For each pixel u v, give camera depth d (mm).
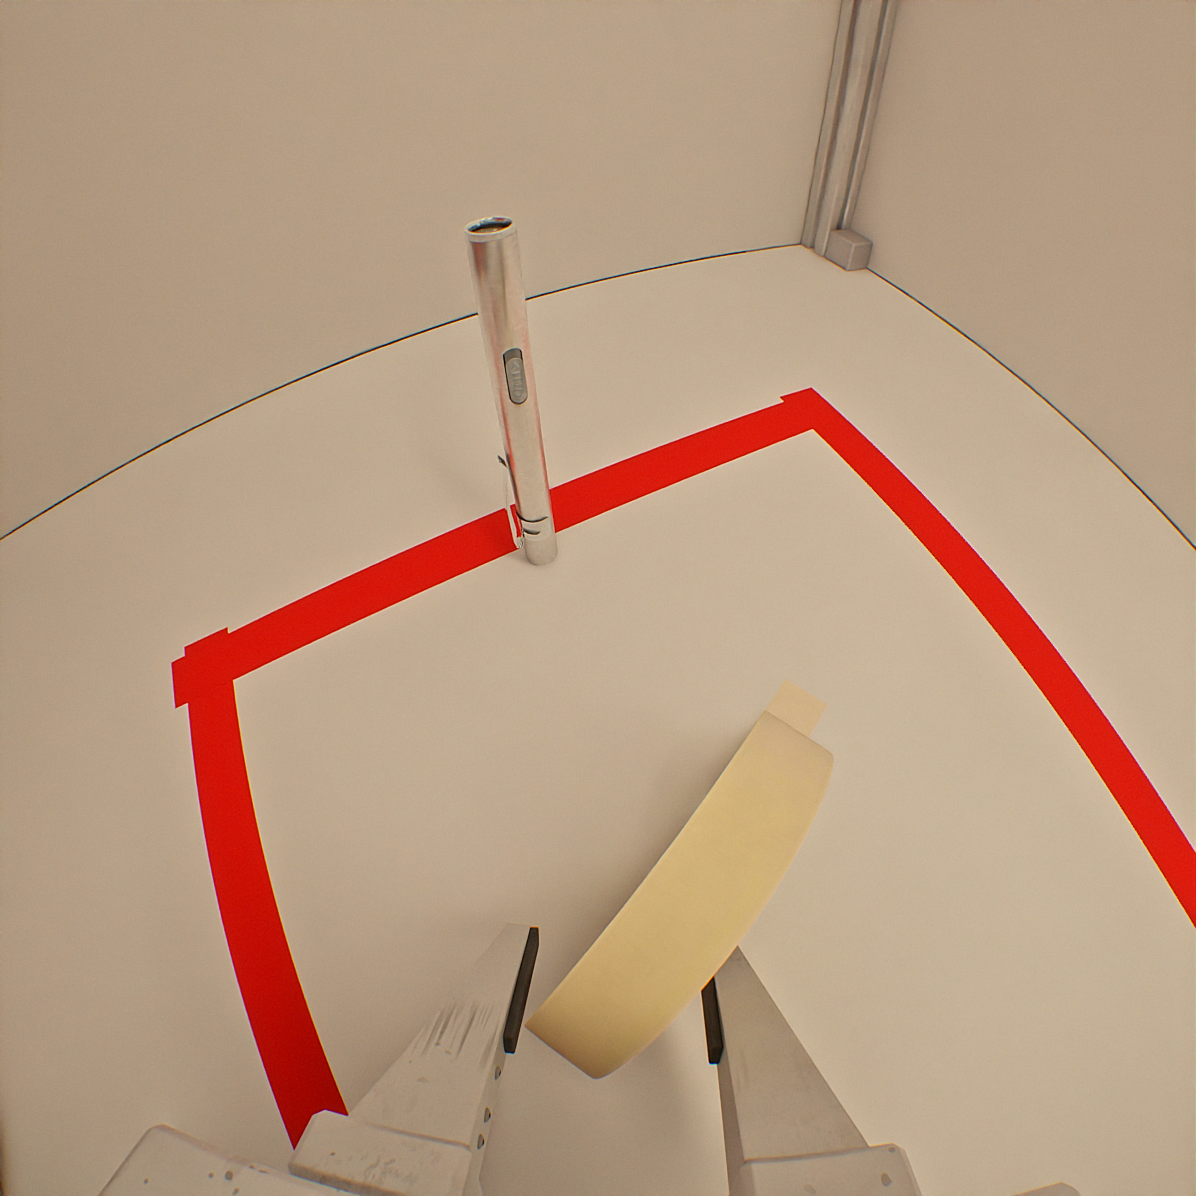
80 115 154
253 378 321
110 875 170
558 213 333
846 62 289
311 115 216
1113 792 177
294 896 173
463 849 184
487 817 190
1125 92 168
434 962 162
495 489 274
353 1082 138
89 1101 119
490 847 184
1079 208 228
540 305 372
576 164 308
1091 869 162
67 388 248
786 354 334
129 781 193
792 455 283
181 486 290
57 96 142
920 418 301
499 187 301
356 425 307
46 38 123
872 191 364
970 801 183
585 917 171
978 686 209
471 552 253
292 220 257
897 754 196
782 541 252
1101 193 211
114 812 185
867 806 186
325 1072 139
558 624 232
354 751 204
